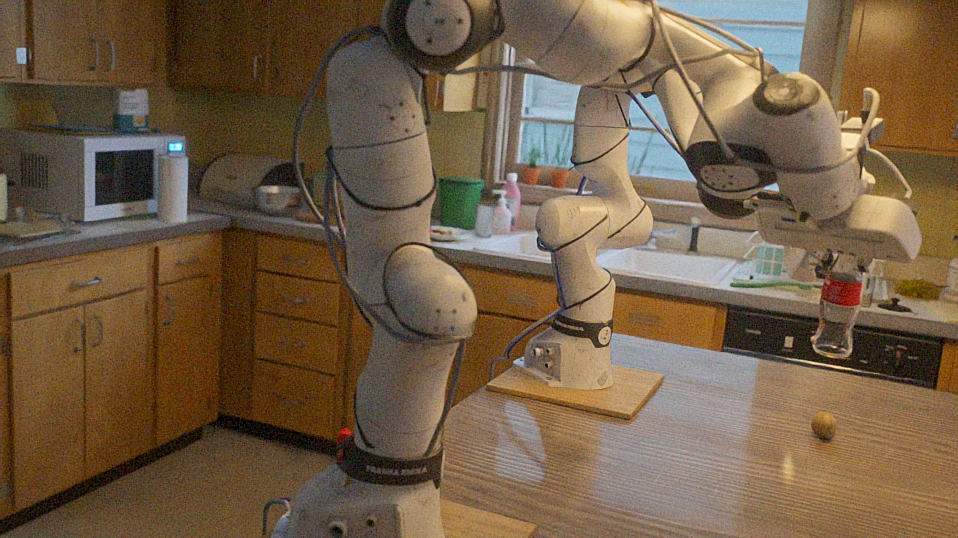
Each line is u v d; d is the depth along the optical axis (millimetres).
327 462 3567
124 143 3180
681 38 1116
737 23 3409
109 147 3119
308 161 4090
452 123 3792
